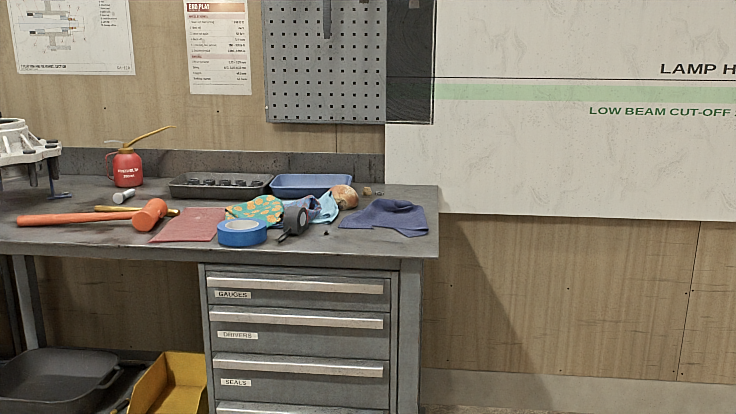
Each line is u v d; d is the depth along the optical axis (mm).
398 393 1582
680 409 2253
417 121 2025
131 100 2141
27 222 1616
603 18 1886
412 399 1581
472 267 2184
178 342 2382
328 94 2029
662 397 2248
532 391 2292
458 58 1959
